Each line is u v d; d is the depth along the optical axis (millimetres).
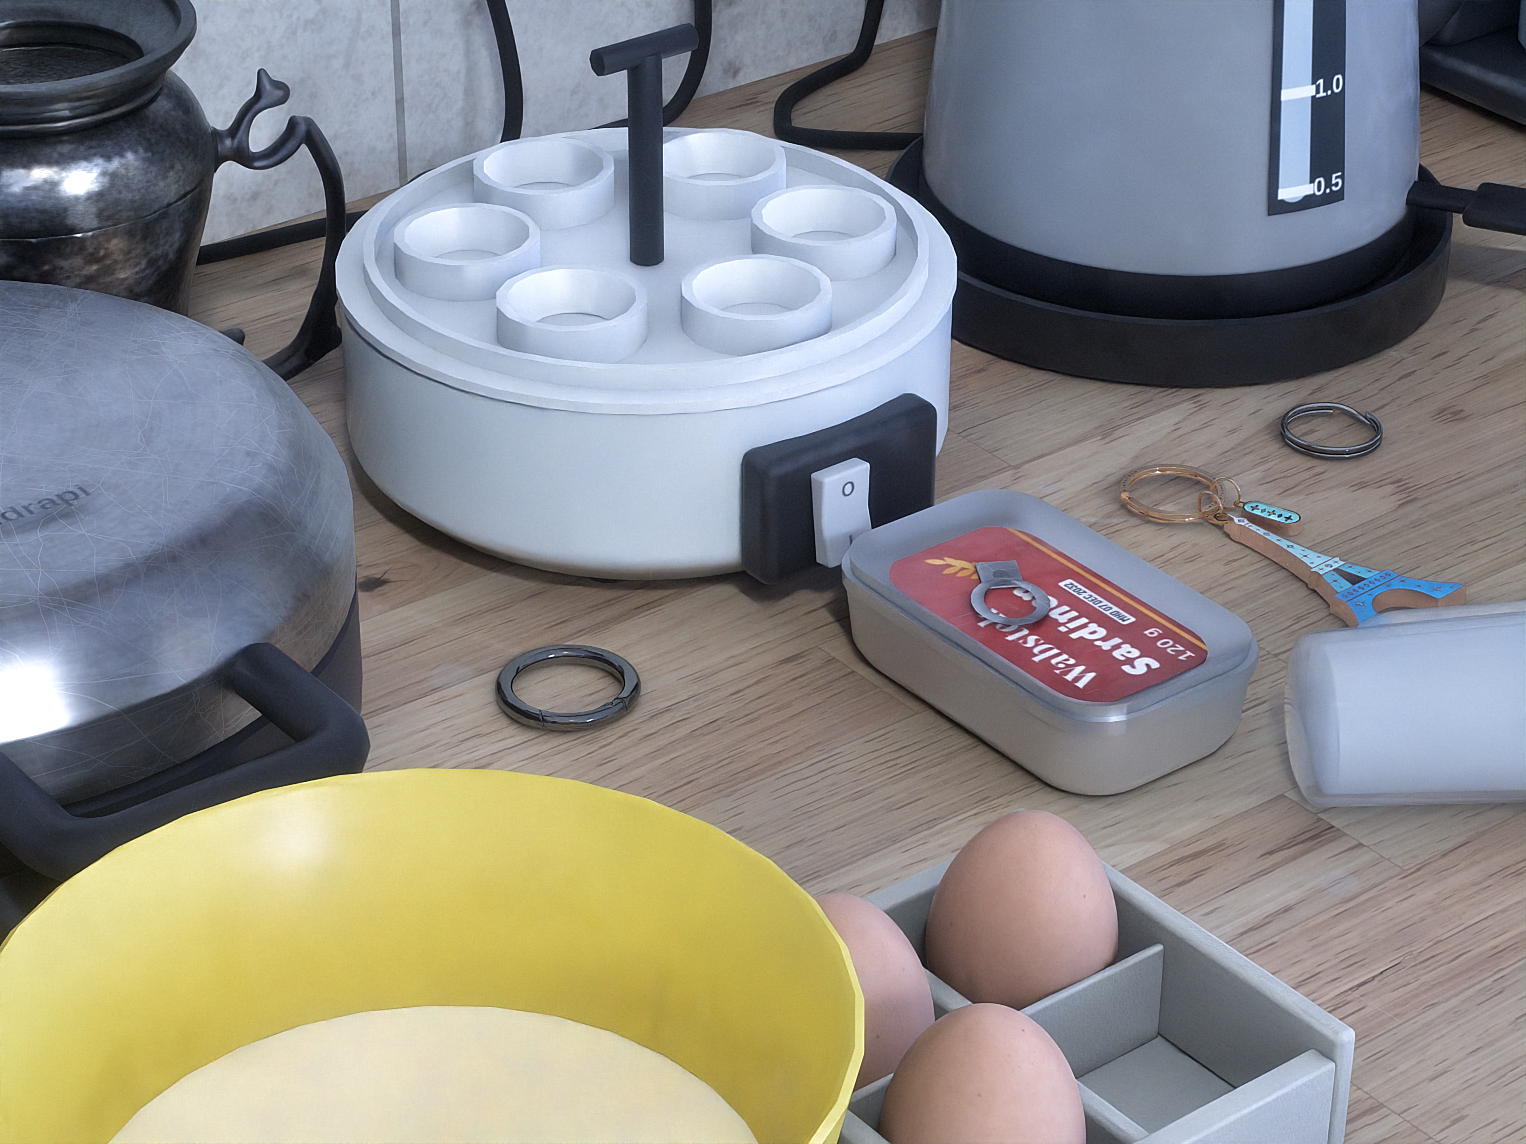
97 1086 740
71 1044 732
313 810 764
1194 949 812
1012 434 1089
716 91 1307
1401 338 1139
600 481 976
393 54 1212
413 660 978
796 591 1010
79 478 853
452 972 780
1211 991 812
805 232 1054
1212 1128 765
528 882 772
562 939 774
